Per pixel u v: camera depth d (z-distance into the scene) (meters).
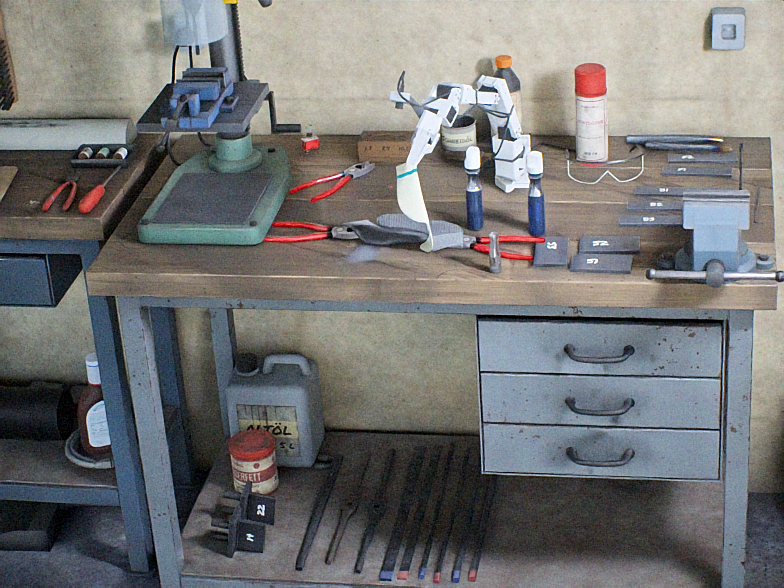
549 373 3.328
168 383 4.183
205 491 3.977
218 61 3.570
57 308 4.236
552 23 3.692
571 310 3.254
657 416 3.316
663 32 3.653
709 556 3.610
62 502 3.951
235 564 3.720
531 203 3.330
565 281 3.186
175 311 4.176
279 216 3.528
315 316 4.108
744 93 3.676
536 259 3.254
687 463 3.347
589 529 3.731
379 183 3.632
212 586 3.696
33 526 4.089
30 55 3.958
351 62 3.817
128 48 3.904
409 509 3.842
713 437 3.312
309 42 3.816
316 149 3.818
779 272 2.996
